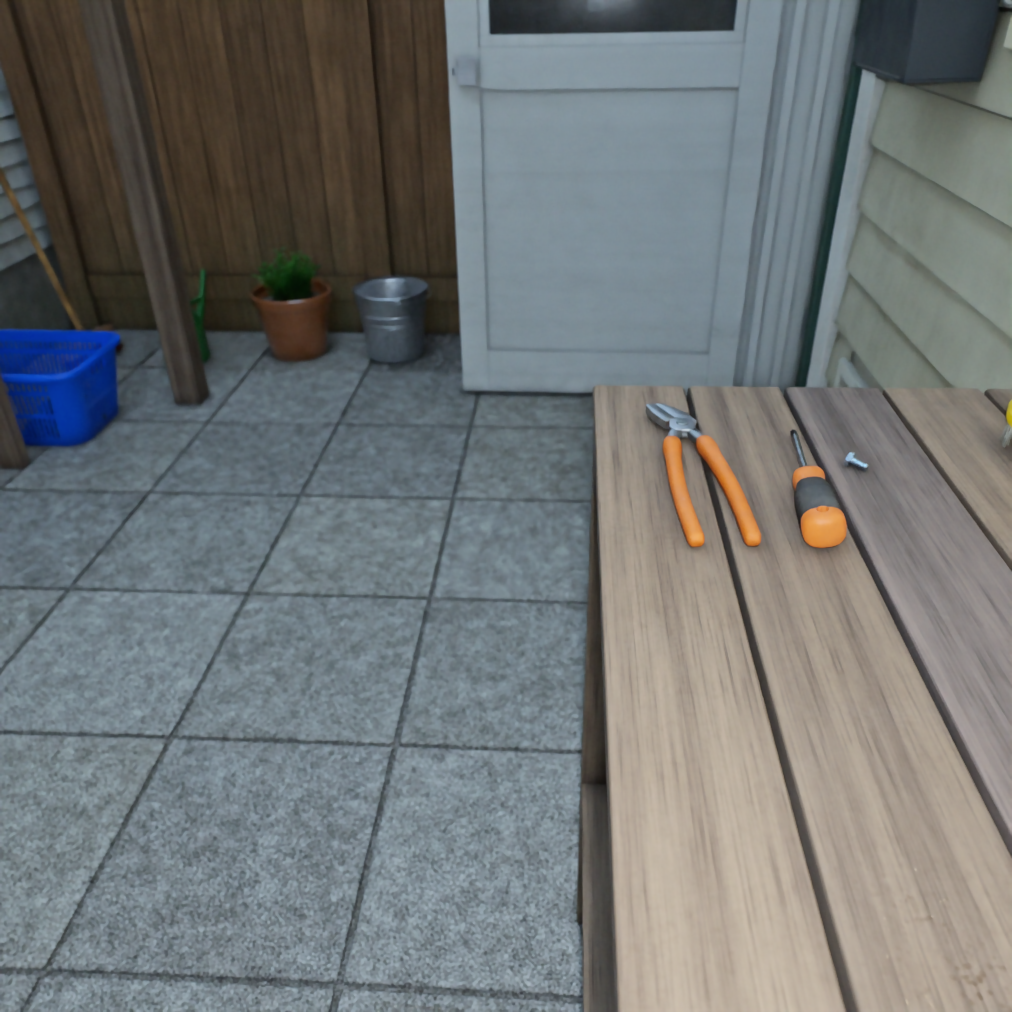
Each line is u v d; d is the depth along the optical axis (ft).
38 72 10.463
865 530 2.299
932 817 1.526
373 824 4.968
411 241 11.167
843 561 2.181
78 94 10.568
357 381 10.387
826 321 6.021
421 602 6.702
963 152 4.115
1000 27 3.831
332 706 5.764
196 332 9.735
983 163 3.912
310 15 9.953
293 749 5.450
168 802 5.123
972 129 4.052
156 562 7.224
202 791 5.186
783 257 9.098
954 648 1.899
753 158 8.483
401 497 8.081
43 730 5.639
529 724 5.595
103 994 4.177
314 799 5.118
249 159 10.796
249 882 4.663
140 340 11.661
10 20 10.092
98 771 5.334
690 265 9.088
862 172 5.460
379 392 10.103
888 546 2.234
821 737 1.685
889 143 5.041
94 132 10.759
